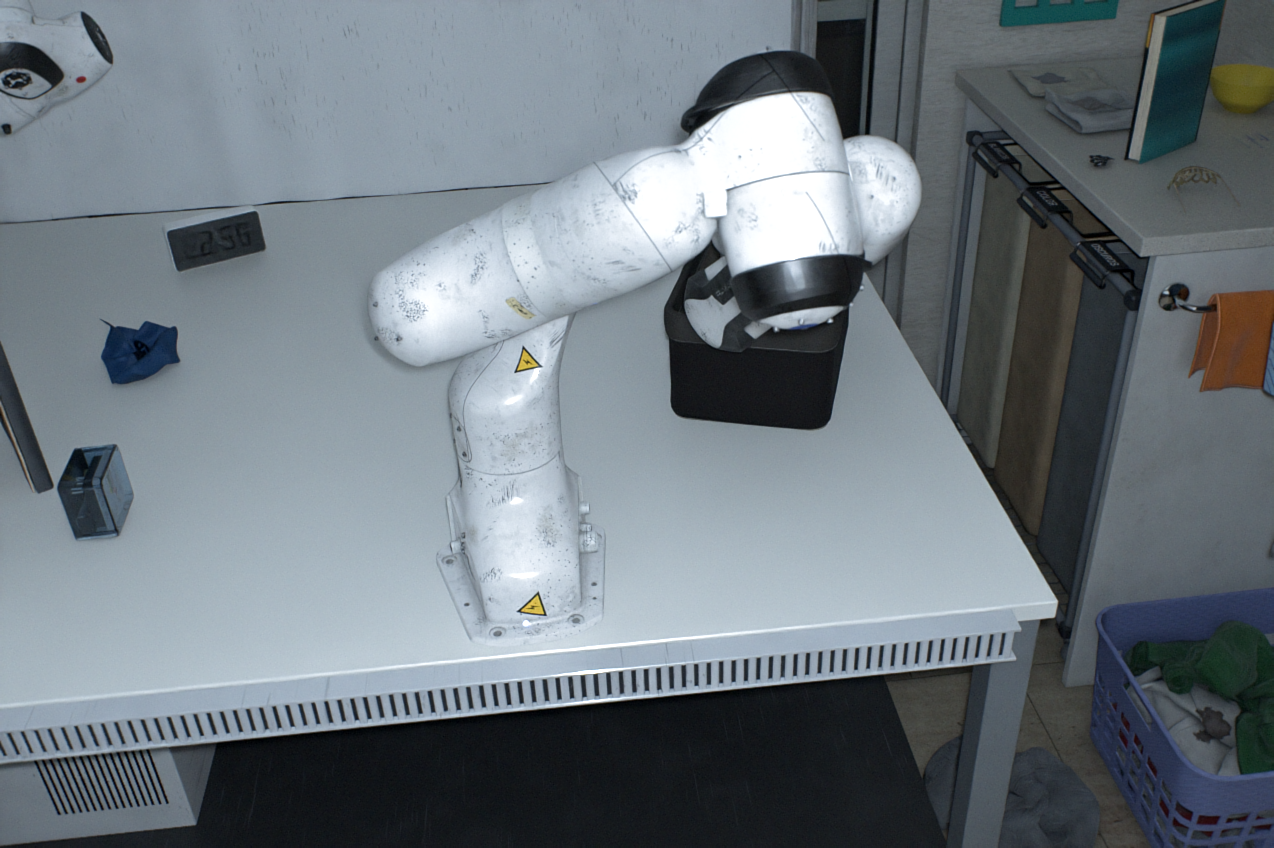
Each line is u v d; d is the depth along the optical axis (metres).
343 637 1.246
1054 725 2.171
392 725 1.916
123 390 1.681
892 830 1.714
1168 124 1.980
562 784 1.805
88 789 1.706
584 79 2.159
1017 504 2.483
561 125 2.208
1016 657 1.303
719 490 1.434
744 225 0.937
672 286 1.883
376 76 2.119
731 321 1.277
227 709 1.174
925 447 1.491
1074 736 2.148
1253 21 2.264
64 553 1.381
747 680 1.229
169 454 1.543
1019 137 2.153
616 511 1.407
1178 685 1.934
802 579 1.295
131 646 1.247
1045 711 2.200
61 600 1.312
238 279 1.963
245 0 2.037
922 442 1.501
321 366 1.716
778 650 1.211
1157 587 2.134
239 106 2.127
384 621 1.264
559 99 2.182
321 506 1.437
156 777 1.706
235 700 1.182
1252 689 1.957
